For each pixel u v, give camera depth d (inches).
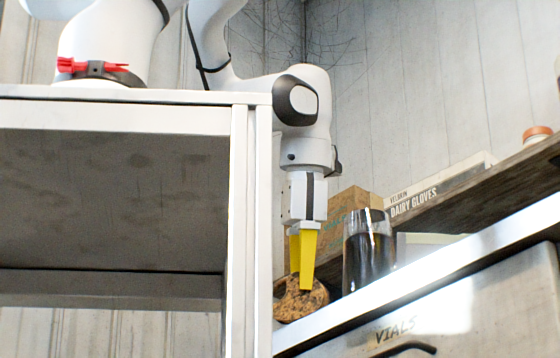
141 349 87.74
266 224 46.24
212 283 60.50
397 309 59.70
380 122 104.05
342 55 111.84
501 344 53.88
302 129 82.70
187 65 104.23
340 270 90.87
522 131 91.01
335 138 108.02
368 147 104.05
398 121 102.30
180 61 103.59
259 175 47.42
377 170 101.98
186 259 59.73
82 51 57.42
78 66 55.93
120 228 57.27
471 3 100.84
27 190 54.53
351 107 107.91
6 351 79.89
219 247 58.76
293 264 83.90
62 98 48.90
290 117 80.47
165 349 89.15
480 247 56.30
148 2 59.70
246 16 112.82
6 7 92.64
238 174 47.38
